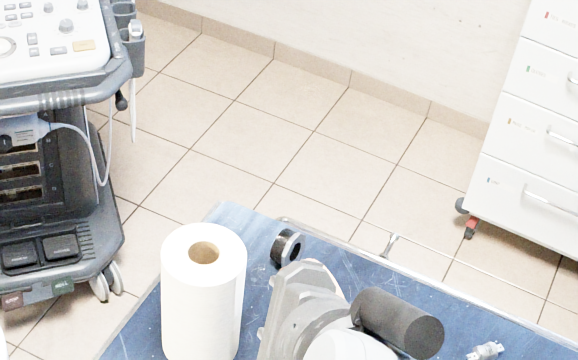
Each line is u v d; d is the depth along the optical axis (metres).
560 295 2.535
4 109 1.617
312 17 2.866
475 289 2.504
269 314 0.831
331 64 2.965
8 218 2.177
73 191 2.179
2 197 2.157
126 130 2.732
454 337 1.393
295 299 0.783
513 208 2.424
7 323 2.231
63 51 1.692
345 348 0.627
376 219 2.623
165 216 2.527
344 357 0.624
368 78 2.942
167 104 2.832
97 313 2.286
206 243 1.180
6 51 1.672
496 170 2.356
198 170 2.657
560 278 2.577
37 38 1.713
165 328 1.247
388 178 2.744
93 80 1.710
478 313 1.429
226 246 1.176
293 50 2.989
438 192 2.732
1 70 1.649
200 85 2.913
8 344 2.193
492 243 2.627
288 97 2.928
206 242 1.179
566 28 1.962
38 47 1.689
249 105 2.878
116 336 1.313
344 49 2.908
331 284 0.825
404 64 2.849
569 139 2.181
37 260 2.147
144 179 2.607
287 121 2.852
